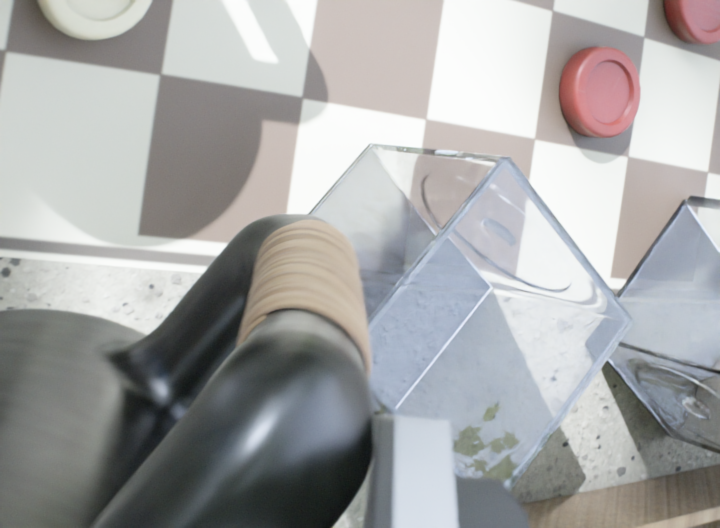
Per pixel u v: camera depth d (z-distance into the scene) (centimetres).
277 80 35.2
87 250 32.3
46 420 12.7
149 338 15.5
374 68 37.1
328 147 36.5
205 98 33.8
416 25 37.9
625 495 45.0
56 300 31.9
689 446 48.9
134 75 32.4
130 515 8.9
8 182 30.6
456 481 9.7
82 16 30.3
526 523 9.2
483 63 39.7
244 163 34.9
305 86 35.8
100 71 31.8
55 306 31.9
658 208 45.7
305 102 35.8
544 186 42.0
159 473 8.9
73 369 14.6
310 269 11.8
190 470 8.7
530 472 43.5
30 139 30.8
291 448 8.8
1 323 16.2
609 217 44.1
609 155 43.7
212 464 8.7
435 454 9.4
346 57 36.5
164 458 8.9
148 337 15.5
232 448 8.7
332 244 13.4
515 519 9.3
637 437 46.8
